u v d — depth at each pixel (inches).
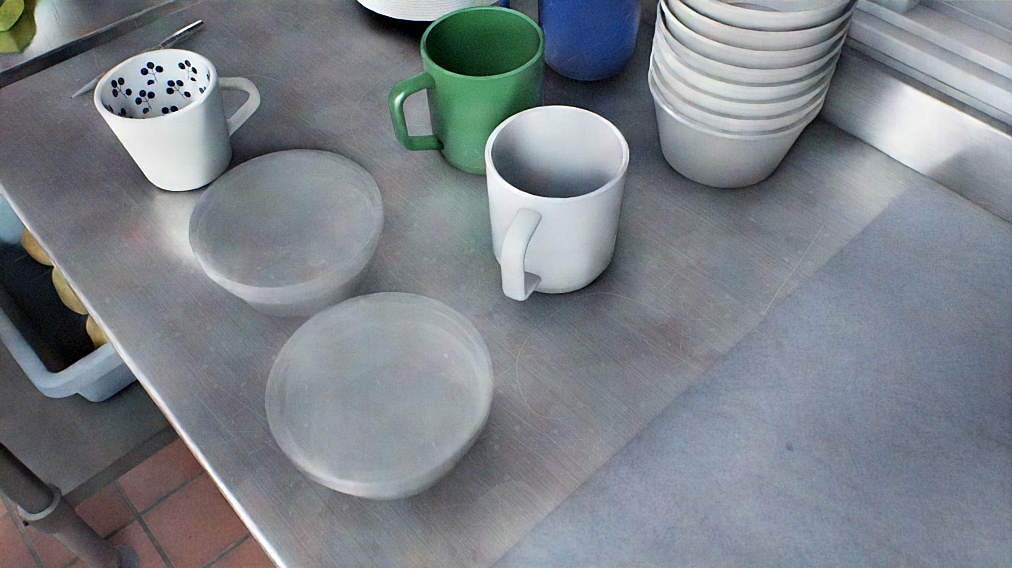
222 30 27.54
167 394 18.49
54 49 28.44
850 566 15.63
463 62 23.02
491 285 20.31
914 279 20.03
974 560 15.65
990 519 16.16
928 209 21.52
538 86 21.20
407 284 20.39
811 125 23.89
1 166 23.45
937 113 21.14
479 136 21.39
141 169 22.40
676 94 20.40
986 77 20.51
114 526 54.45
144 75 22.28
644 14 27.12
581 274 19.34
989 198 21.34
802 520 16.22
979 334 18.96
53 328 52.01
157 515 54.89
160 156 21.32
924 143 21.90
